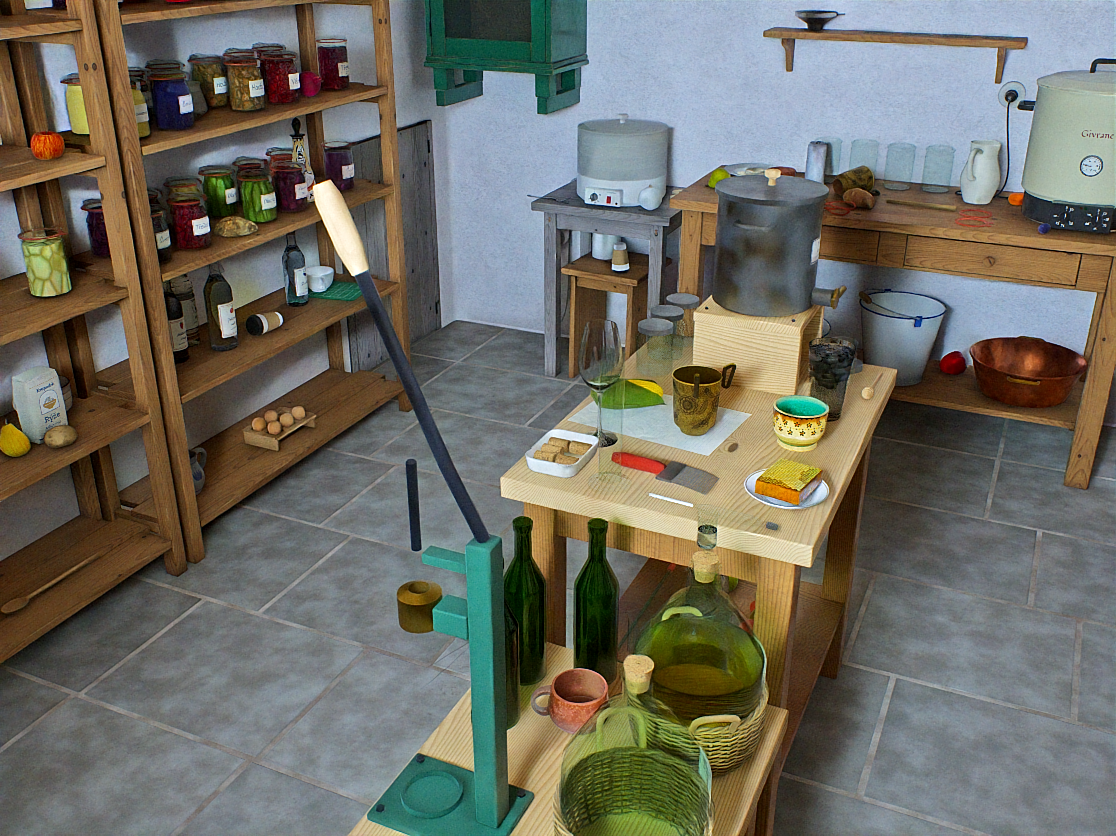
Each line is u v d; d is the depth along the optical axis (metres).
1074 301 3.811
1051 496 3.450
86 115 2.527
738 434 2.070
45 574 2.834
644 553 1.903
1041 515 3.343
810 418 1.961
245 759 2.390
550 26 3.893
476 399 4.135
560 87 4.309
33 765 2.373
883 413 4.018
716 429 2.089
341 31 3.823
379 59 3.513
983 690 2.597
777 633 1.832
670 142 4.206
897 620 2.852
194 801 2.277
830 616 2.493
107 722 2.498
